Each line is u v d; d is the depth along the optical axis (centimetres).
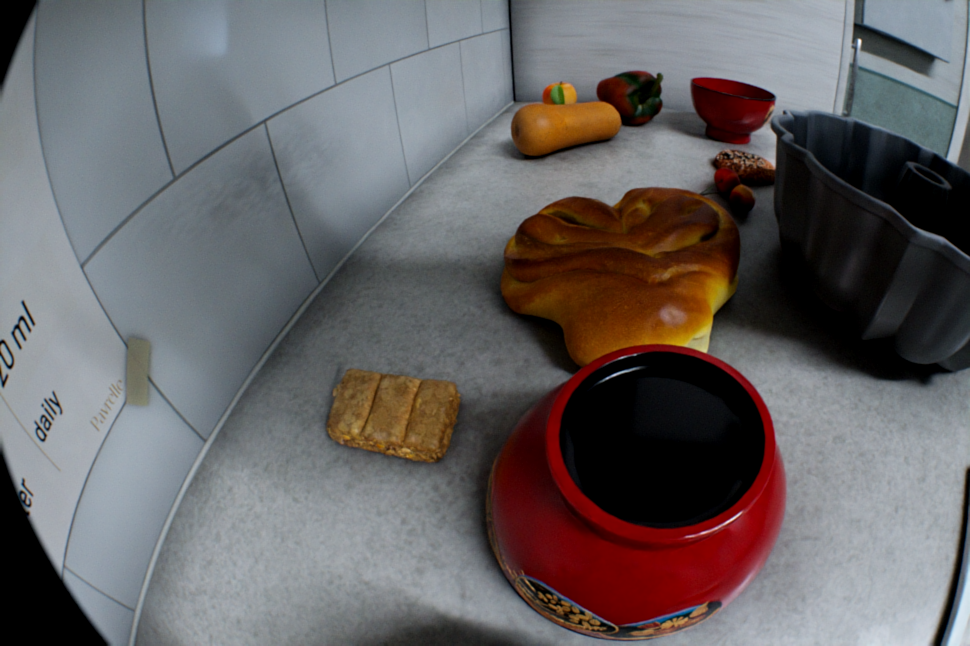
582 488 9.4
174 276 13.3
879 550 10.2
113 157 8.1
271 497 13.3
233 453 14.7
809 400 17.8
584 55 57.7
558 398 11.0
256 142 18.2
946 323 13.2
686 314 18.4
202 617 6.2
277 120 19.5
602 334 18.6
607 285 19.4
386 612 10.1
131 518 6.9
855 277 17.7
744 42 50.6
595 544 8.8
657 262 20.0
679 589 8.0
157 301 12.1
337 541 12.4
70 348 5.8
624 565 8.4
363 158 29.6
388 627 9.6
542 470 10.7
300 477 14.6
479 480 15.6
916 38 69.3
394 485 15.1
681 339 18.3
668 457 10.0
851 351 20.1
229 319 17.6
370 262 28.5
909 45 76.8
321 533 12.5
